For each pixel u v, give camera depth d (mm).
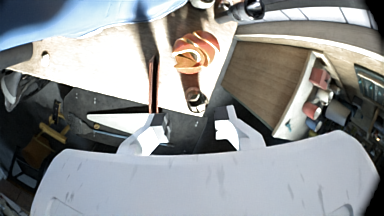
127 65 303
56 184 53
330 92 492
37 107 1192
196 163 56
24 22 51
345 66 347
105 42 271
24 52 192
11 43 57
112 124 1102
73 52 263
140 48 291
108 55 285
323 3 171
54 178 57
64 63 268
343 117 497
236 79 1169
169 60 313
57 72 272
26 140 1340
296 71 588
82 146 1527
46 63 248
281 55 705
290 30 513
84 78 296
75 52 264
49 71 265
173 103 361
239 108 1606
